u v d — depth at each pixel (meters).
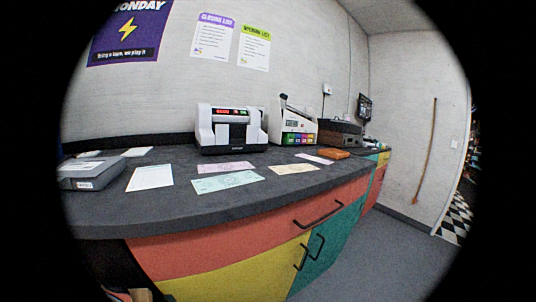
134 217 0.143
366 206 1.383
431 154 1.033
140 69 0.442
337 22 1.028
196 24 0.506
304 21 0.835
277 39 0.777
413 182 1.243
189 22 0.482
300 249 0.433
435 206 0.954
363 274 0.764
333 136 0.935
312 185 0.322
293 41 0.843
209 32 0.560
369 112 1.609
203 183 0.281
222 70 0.672
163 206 0.186
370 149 1.059
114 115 0.426
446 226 0.947
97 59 0.274
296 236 0.389
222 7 0.531
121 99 0.429
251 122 0.608
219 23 0.565
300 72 0.949
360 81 1.476
